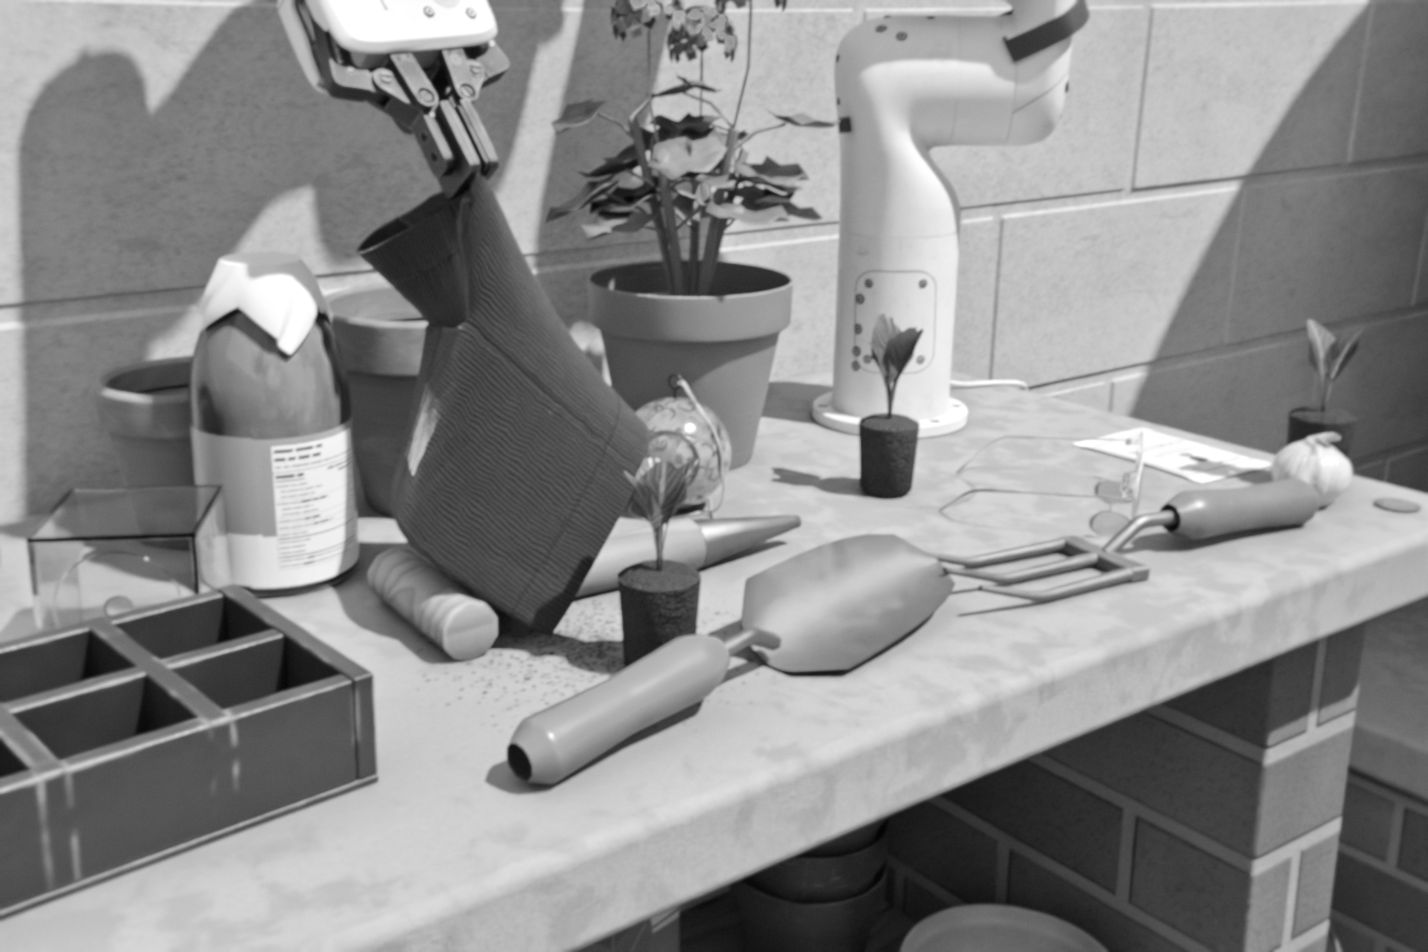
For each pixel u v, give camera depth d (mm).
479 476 794
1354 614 974
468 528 794
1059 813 1233
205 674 678
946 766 760
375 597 876
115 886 600
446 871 608
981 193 1499
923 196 1162
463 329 811
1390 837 1733
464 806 655
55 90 966
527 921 617
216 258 1050
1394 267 1996
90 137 984
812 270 1386
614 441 819
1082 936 1201
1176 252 1712
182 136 1017
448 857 618
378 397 965
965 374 1548
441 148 794
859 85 1143
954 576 919
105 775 591
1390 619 1991
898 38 1139
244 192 1051
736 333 1055
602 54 1198
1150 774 1154
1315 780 1123
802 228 1371
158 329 1036
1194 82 1656
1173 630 858
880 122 1145
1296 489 1000
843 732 724
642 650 768
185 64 1008
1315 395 1960
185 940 566
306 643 688
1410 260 2015
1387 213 1954
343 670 661
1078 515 1030
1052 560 947
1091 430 1231
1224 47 1672
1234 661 902
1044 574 914
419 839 630
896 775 738
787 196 1092
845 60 1153
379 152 1103
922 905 1385
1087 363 1664
